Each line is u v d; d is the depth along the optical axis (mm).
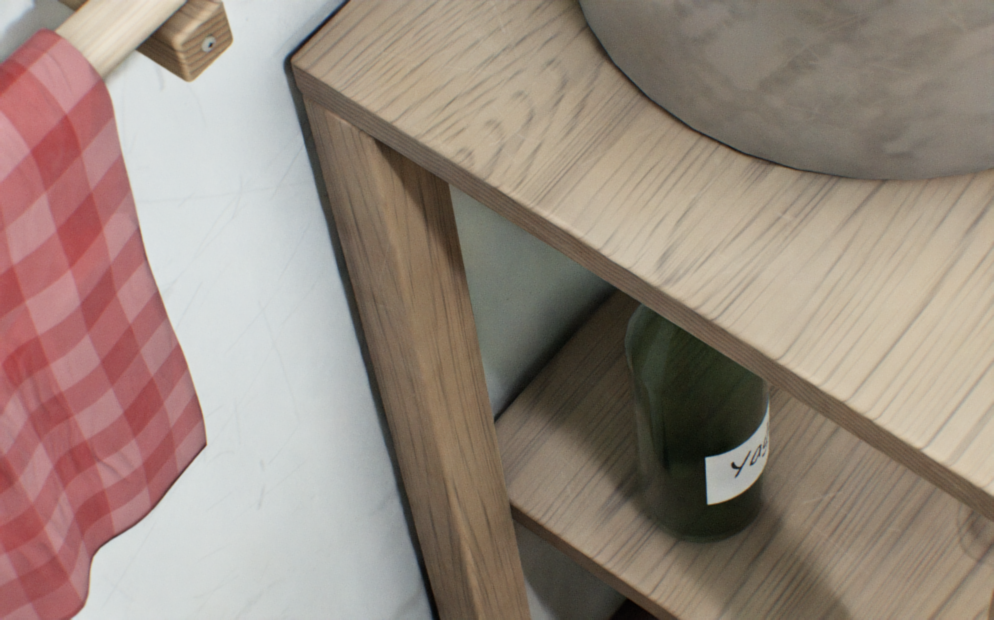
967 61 856
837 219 914
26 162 738
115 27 753
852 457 1310
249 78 984
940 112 880
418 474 1255
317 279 1117
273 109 1011
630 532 1298
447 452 1210
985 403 863
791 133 905
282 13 978
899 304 890
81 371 818
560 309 1361
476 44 978
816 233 911
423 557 1385
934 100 873
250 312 1082
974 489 850
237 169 1012
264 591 1240
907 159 904
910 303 890
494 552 1331
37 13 850
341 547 1288
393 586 1372
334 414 1201
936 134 891
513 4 988
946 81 864
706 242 913
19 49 743
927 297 890
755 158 933
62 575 873
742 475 1234
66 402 825
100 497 881
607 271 925
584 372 1357
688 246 913
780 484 1306
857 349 881
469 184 952
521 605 1409
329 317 1145
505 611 1393
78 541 882
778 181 926
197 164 985
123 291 818
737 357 902
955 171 912
